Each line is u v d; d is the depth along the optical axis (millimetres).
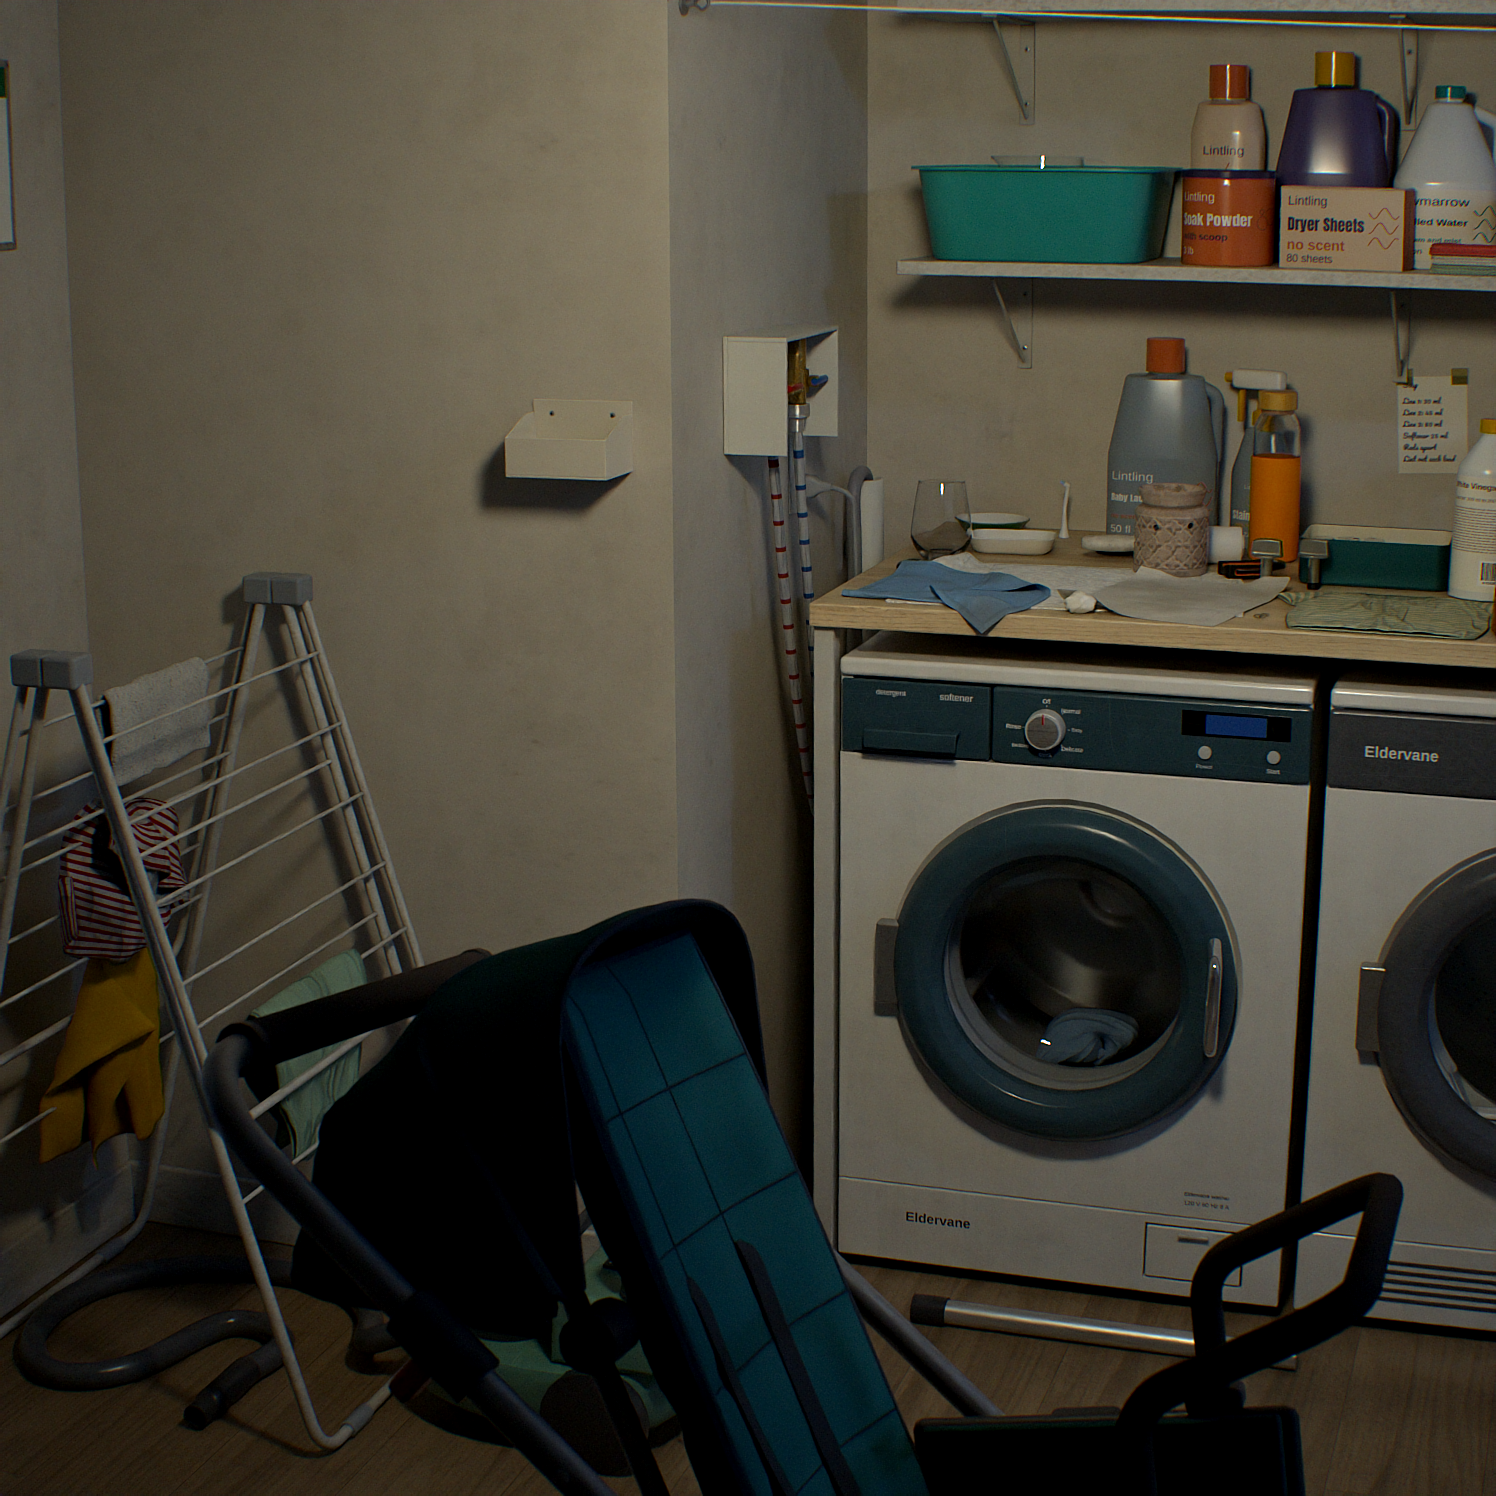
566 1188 1416
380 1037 3322
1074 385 3675
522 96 2949
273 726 3262
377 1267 1376
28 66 3073
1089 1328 3133
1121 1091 3150
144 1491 2785
